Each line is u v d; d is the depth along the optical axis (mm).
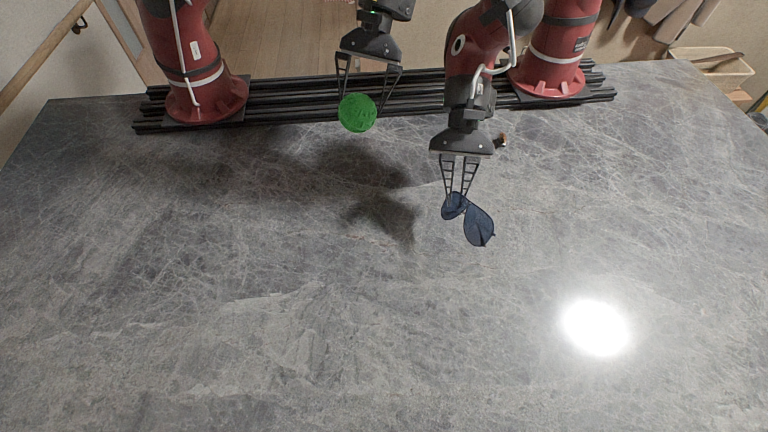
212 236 757
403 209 797
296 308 667
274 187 833
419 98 1016
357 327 646
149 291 686
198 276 704
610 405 574
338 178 848
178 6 693
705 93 1032
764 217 784
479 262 721
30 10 1325
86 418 564
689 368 606
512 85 997
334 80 1020
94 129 946
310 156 890
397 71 679
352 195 819
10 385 592
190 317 657
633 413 568
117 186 835
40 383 594
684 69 1099
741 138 925
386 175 854
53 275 705
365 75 1037
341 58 686
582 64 1063
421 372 603
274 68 2593
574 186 834
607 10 1655
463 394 584
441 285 693
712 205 802
